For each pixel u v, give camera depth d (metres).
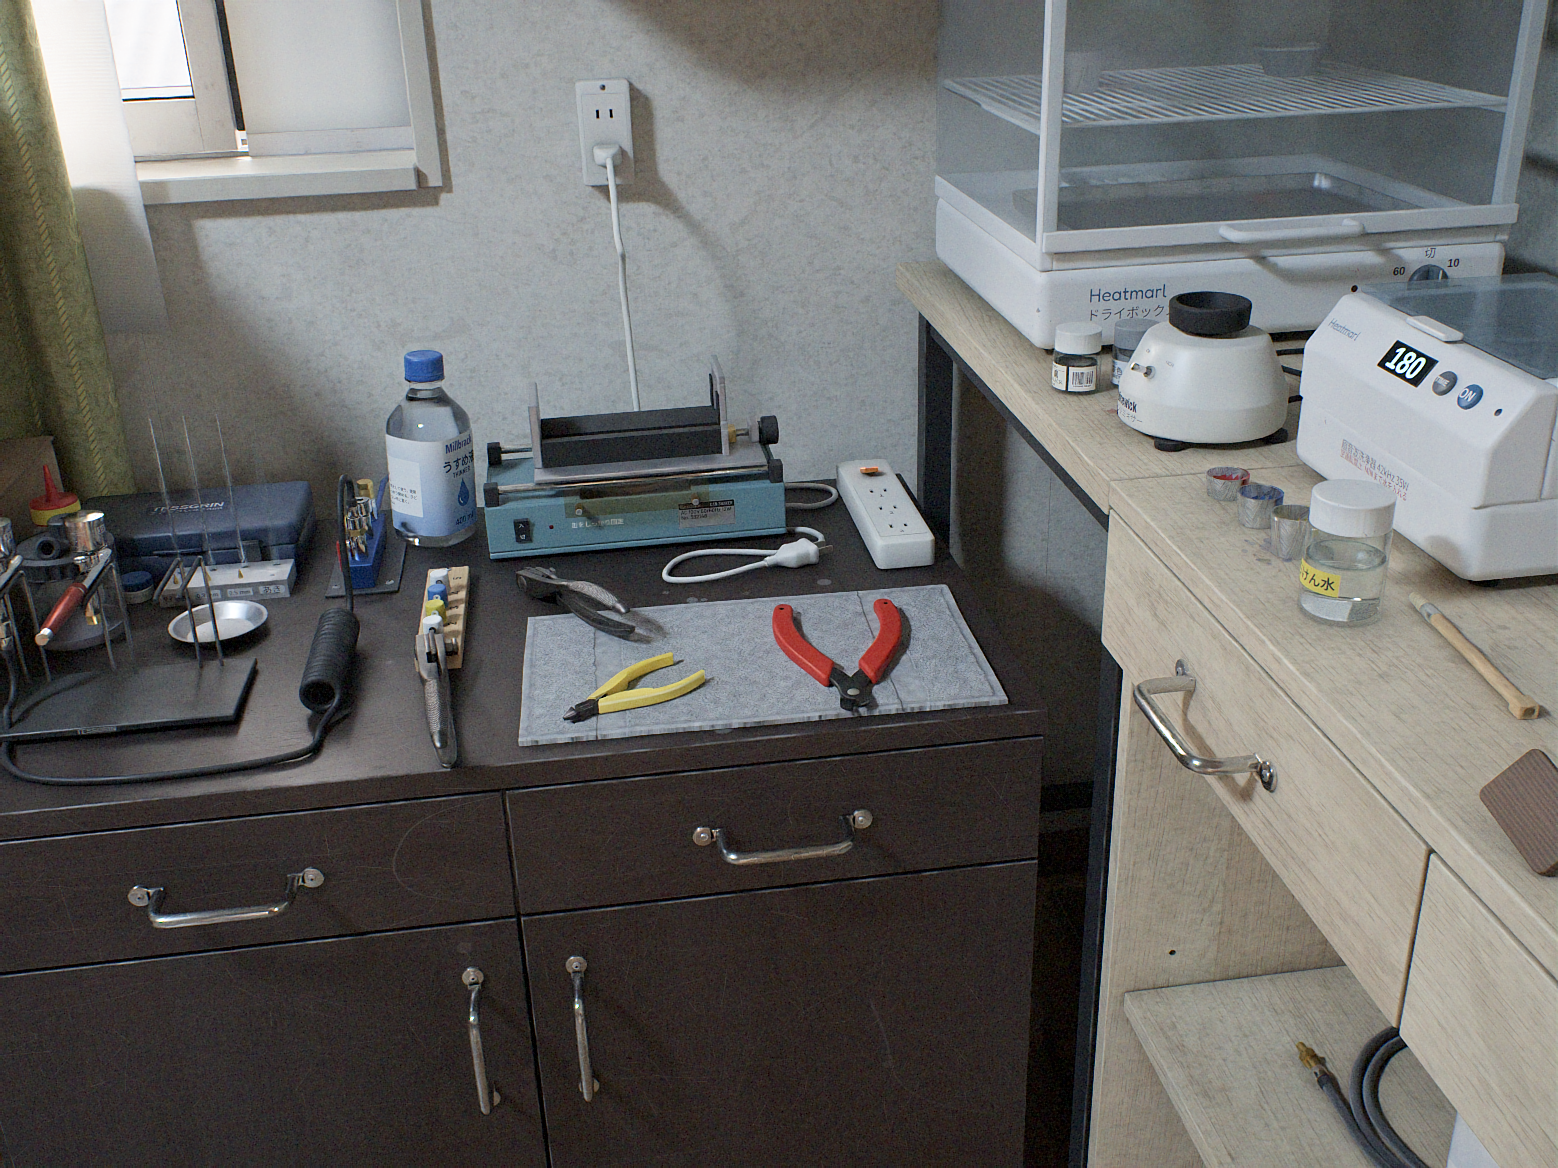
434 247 1.478
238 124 1.493
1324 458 0.920
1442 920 0.613
